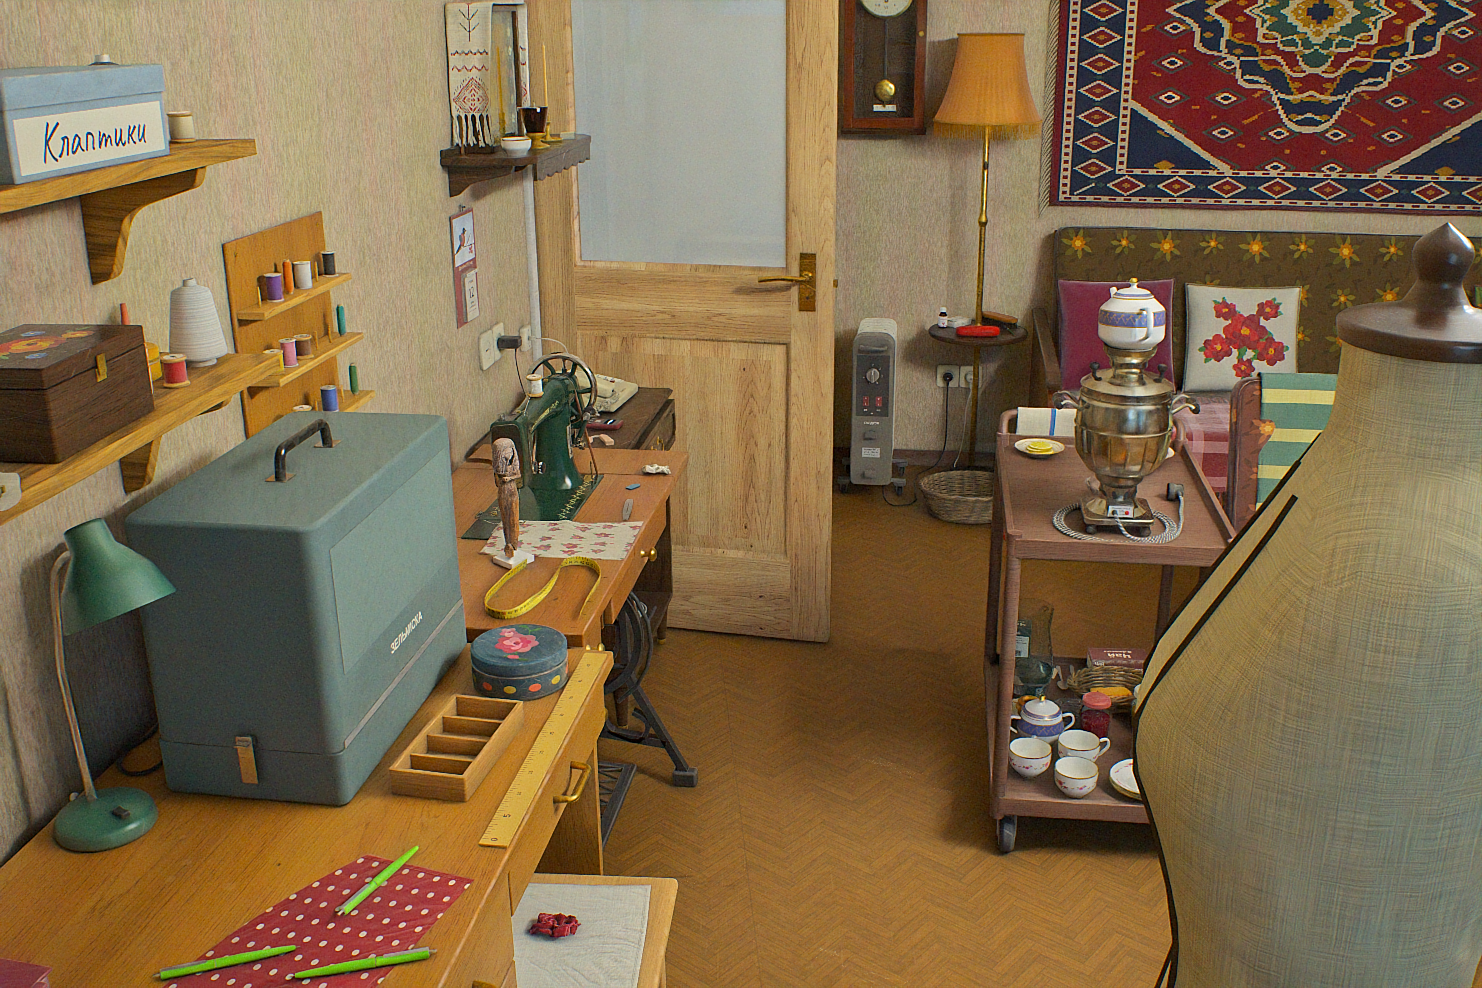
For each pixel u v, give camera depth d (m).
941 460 5.253
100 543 1.439
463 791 1.657
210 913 1.454
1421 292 0.797
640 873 2.800
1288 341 4.540
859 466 4.794
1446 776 0.735
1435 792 0.741
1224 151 4.737
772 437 3.642
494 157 2.908
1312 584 0.741
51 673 1.665
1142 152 4.776
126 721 1.831
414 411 2.836
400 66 2.679
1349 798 0.752
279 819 1.627
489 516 2.588
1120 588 4.144
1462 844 0.765
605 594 2.254
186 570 1.571
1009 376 5.126
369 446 1.818
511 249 3.437
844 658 3.720
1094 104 4.754
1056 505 2.835
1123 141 4.774
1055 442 3.181
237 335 2.079
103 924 1.434
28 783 1.625
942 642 3.807
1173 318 4.707
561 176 3.546
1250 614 0.784
